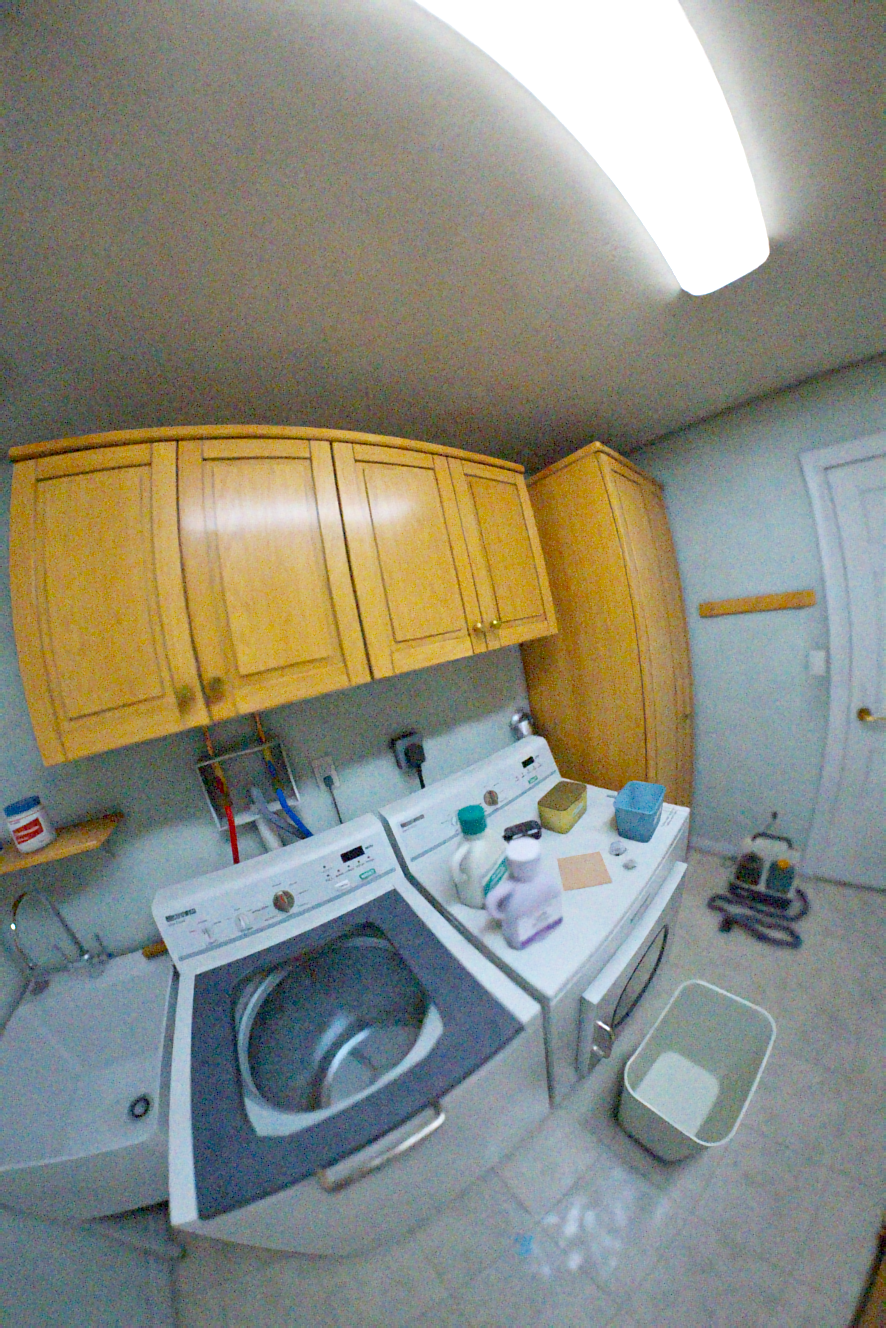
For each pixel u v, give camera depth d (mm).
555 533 1177
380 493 759
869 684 734
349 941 711
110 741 424
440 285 469
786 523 910
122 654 446
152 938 603
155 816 675
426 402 918
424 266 414
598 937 504
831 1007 399
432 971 503
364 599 733
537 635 1072
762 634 1111
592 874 687
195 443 502
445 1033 365
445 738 1246
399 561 788
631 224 288
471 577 915
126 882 594
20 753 462
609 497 955
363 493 739
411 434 1100
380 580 765
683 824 765
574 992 451
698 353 648
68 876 495
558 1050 444
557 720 1391
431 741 1210
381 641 756
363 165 188
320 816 960
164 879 662
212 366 524
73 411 421
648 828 719
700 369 723
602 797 1024
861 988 378
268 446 594
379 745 1091
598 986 472
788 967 631
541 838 897
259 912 630
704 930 992
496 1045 330
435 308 535
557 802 915
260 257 308
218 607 559
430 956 543
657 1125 273
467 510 917
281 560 627
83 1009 351
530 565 1070
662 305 492
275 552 619
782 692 1067
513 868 531
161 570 485
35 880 432
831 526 753
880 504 573
